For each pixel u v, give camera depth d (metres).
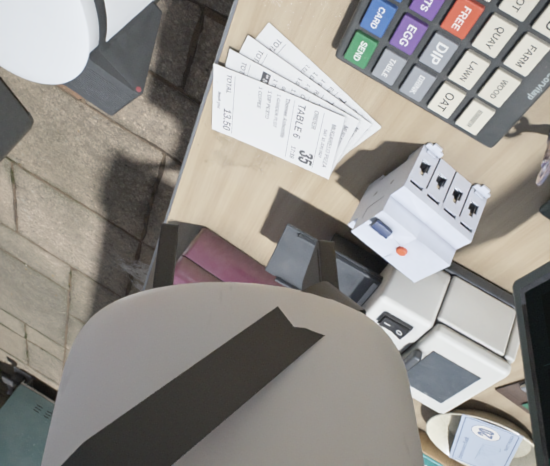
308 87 0.526
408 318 0.564
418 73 0.448
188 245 0.745
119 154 2.110
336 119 0.532
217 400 0.099
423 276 0.529
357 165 0.570
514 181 0.505
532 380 0.455
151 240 2.446
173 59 1.668
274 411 0.106
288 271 0.656
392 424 0.117
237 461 0.099
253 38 0.517
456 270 0.597
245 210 0.699
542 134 0.462
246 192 0.674
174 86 1.749
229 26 0.521
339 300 0.134
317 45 0.494
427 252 0.505
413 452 0.118
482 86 0.437
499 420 0.759
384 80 0.465
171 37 1.613
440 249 0.506
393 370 0.127
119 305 0.126
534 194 0.505
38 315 3.738
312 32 0.487
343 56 0.471
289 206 0.658
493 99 0.436
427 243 0.502
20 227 2.915
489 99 0.438
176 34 1.598
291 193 0.641
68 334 3.750
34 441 4.609
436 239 0.508
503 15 0.394
